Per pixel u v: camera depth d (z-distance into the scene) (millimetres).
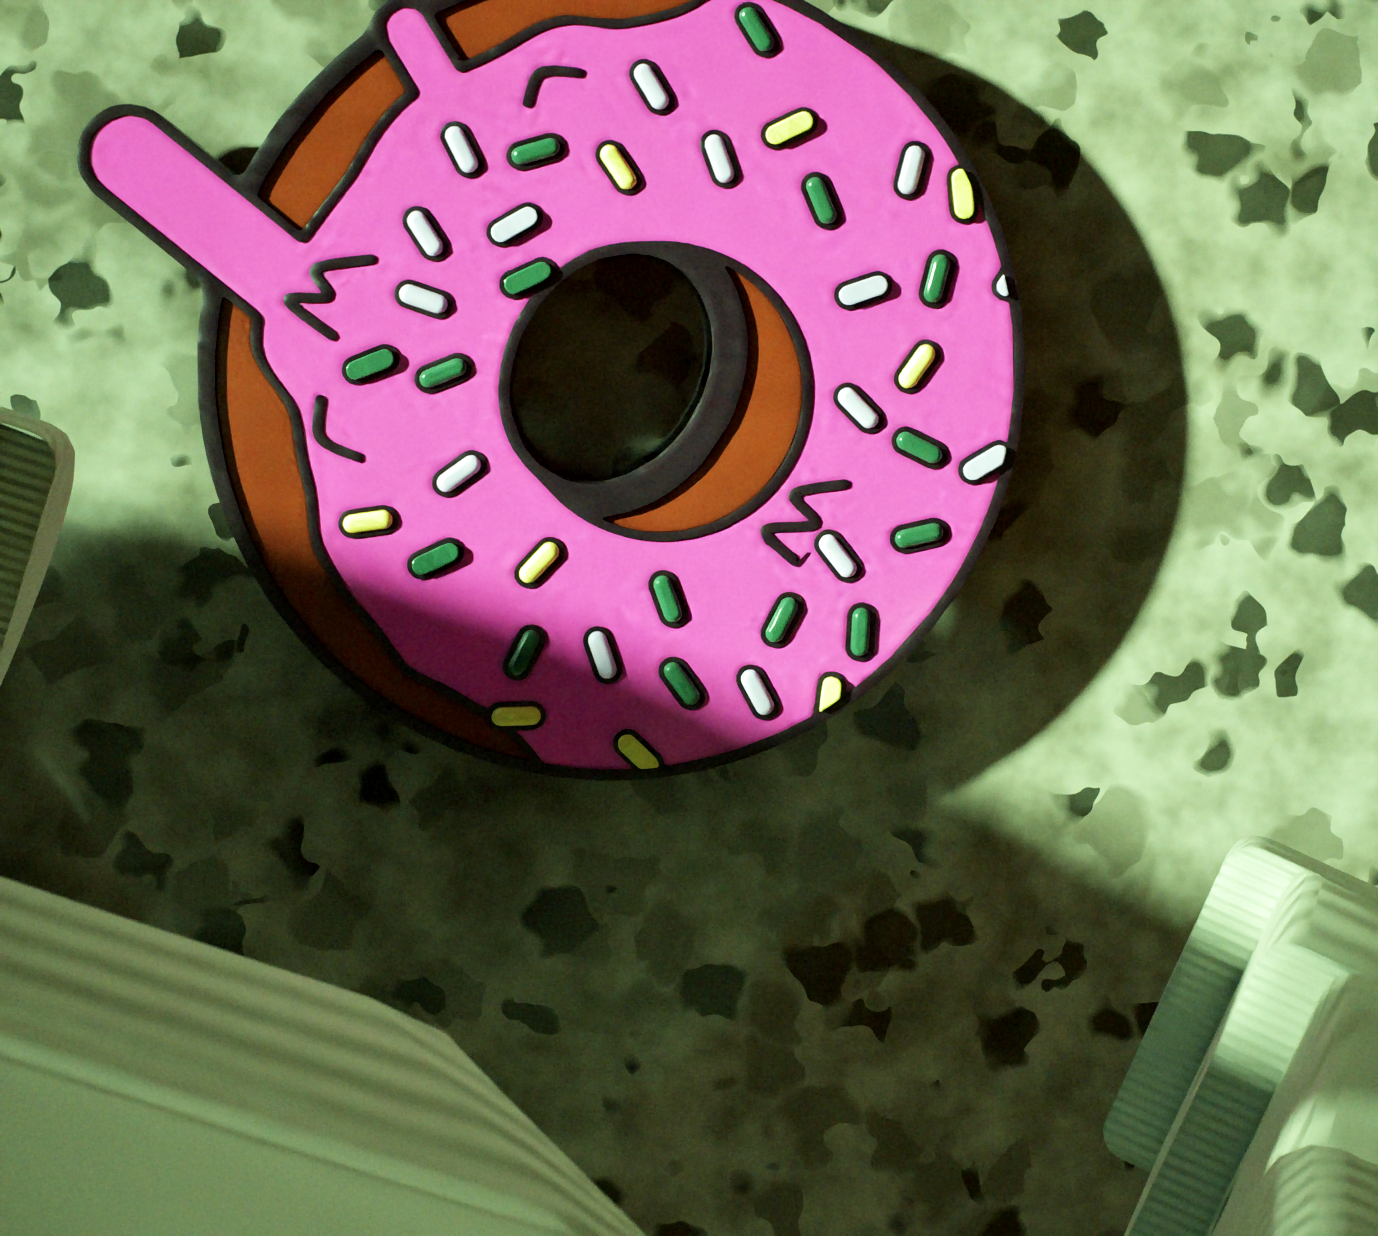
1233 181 152
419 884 153
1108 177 152
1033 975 155
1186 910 155
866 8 150
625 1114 155
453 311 146
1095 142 151
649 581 147
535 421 151
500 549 147
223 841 153
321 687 152
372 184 145
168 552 151
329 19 149
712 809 154
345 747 153
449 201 145
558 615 147
